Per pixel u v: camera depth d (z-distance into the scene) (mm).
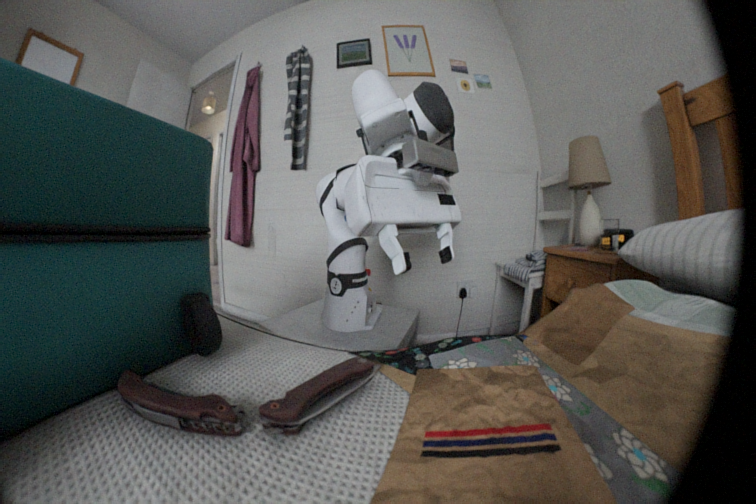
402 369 178
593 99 319
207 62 1856
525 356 121
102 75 810
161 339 133
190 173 188
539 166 884
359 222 234
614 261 167
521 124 935
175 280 164
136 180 121
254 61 1596
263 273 1458
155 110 1439
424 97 336
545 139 786
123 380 69
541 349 122
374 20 1278
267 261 1450
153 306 132
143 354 108
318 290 1330
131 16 862
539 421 51
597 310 85
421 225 289
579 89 394
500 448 52
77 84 584
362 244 586
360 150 1284
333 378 147
